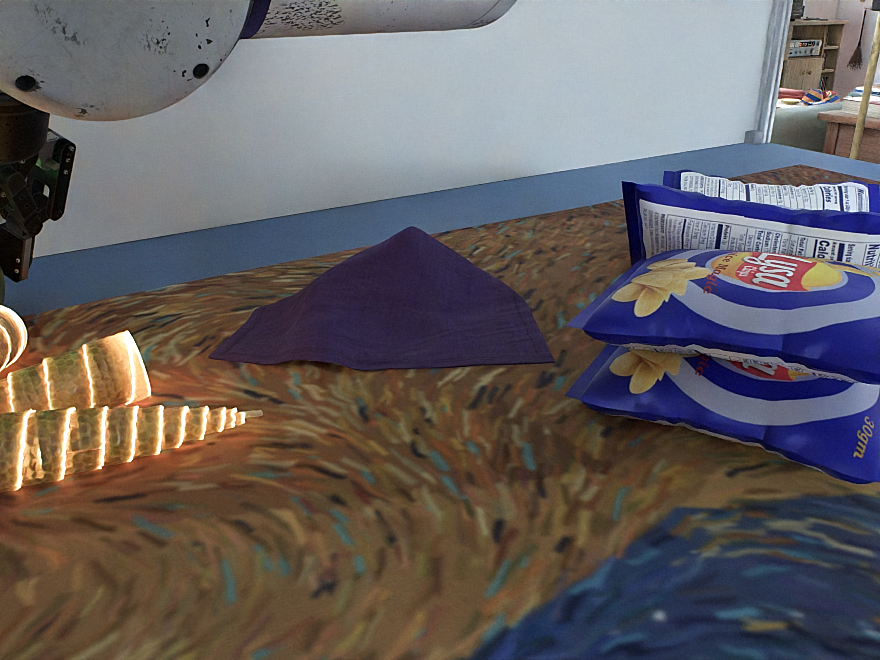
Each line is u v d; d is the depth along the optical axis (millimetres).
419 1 339
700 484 371
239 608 297
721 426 379
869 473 343
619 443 404
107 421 371
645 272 410
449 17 360
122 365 417
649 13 966
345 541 333
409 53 805
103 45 246
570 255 678
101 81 254
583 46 927
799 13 5674
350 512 352
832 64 6207
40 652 276
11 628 287
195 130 714
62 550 327
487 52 857
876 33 1989
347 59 770
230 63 710
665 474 379
